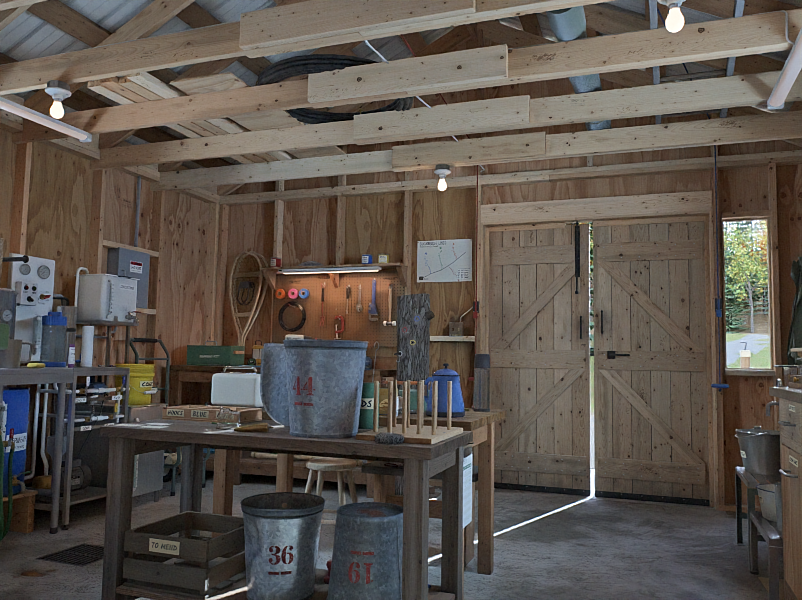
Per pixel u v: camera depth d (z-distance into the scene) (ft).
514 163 17.284
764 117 12.692
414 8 8.464
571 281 16.585
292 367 7.385
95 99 14.823
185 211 18.953
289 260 19.333
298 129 13.813
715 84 11.121
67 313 13.963
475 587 9.512
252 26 9.295
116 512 7.936
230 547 7.965
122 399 14.292
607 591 9.441
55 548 11.037
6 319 12.040
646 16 13.564
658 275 15.895
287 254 19.372
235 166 16.735
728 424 15.087
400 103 12.609
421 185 17.805
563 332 16.544
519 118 12.094
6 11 11.364
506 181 17.017
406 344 15.521
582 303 16.445
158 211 17.602
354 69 11.013
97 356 15.857
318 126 13.656
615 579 9.967
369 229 18.542
